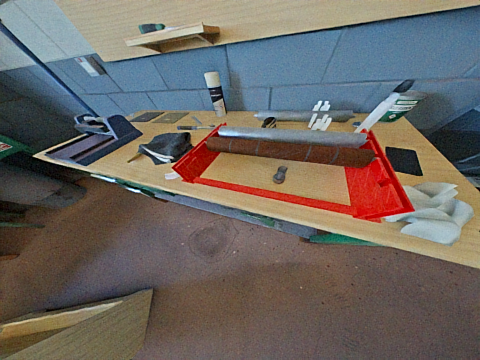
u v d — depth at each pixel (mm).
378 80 432
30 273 949
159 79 652
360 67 416
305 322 657
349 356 576
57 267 960
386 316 645
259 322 673
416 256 799
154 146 462
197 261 897
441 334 593
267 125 527
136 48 531
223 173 350
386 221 223
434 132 512
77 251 1030
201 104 717
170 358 620
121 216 1223
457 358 547
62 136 1469
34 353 367
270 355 599
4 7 554
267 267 834
